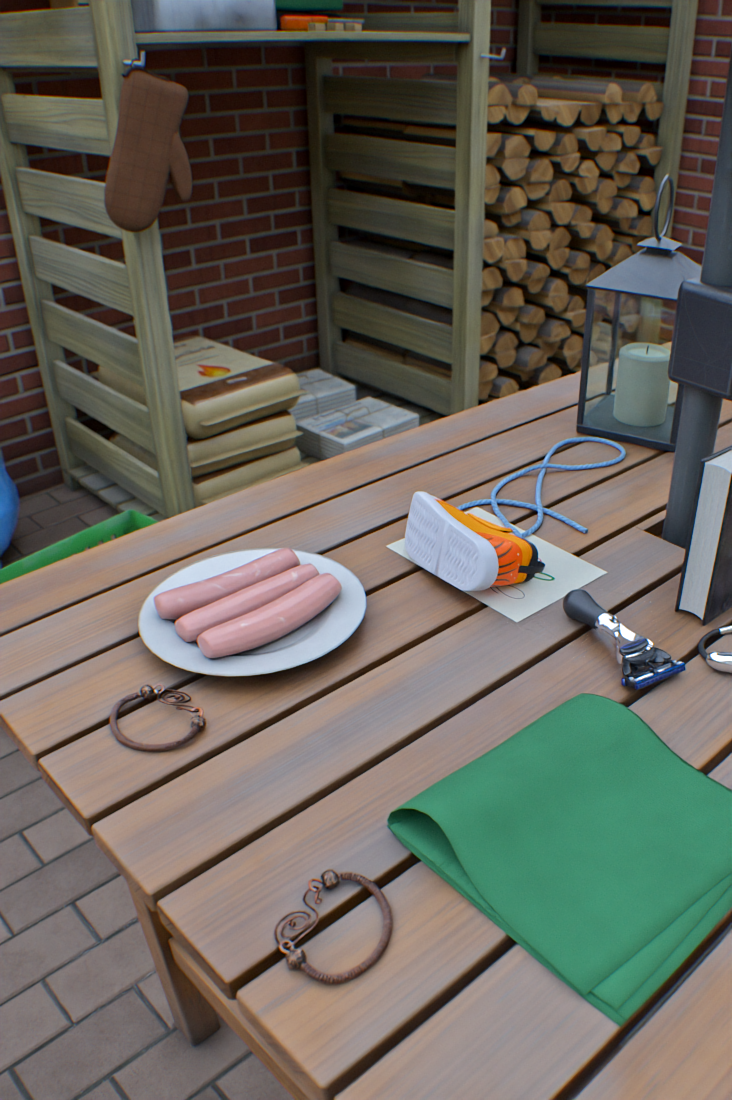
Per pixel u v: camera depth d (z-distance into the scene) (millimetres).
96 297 2025
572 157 2610
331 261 2887
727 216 743
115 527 2009
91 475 2532
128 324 2582
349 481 1014
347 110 2548
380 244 2863
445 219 2466
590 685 726
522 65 3114
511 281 2769
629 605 826
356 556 880
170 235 2549
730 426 1185
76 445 2486
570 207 2705
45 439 2551
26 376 2427
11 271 2268
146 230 1762
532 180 2553
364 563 870
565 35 2962
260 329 2924
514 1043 472
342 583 811
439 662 745
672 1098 447
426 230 2534
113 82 1579
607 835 589
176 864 565
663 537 945
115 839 579
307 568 801
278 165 2693
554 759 616
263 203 2718
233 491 2336
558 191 2663
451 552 813
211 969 506
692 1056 466
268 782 628
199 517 939
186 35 1640
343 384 2844
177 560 873
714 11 2656
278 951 519
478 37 2120
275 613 741
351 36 1891
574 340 3023
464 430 1141
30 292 2254
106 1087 1165
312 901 546
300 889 553
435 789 584
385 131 2575
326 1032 474
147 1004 1276
